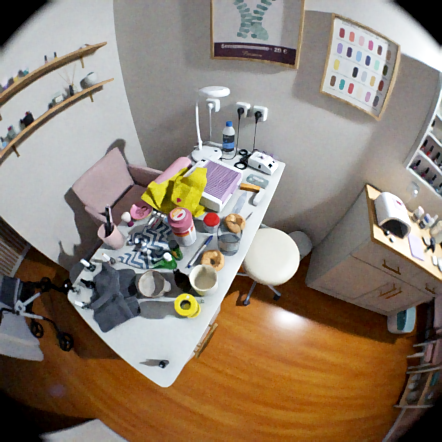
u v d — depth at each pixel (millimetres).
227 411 703
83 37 378
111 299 495
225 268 591
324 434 411
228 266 595
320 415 572
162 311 498
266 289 1265
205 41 562
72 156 892
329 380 769
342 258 797
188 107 964
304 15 278
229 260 608
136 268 581
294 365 899
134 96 1031
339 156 754
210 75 733
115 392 702
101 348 913
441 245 463
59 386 540
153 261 587
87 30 352
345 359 851
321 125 689
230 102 830
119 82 910
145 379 824
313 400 685
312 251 1427
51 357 708
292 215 1274
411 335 759
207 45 581
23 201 615
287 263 849
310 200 1083
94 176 940
